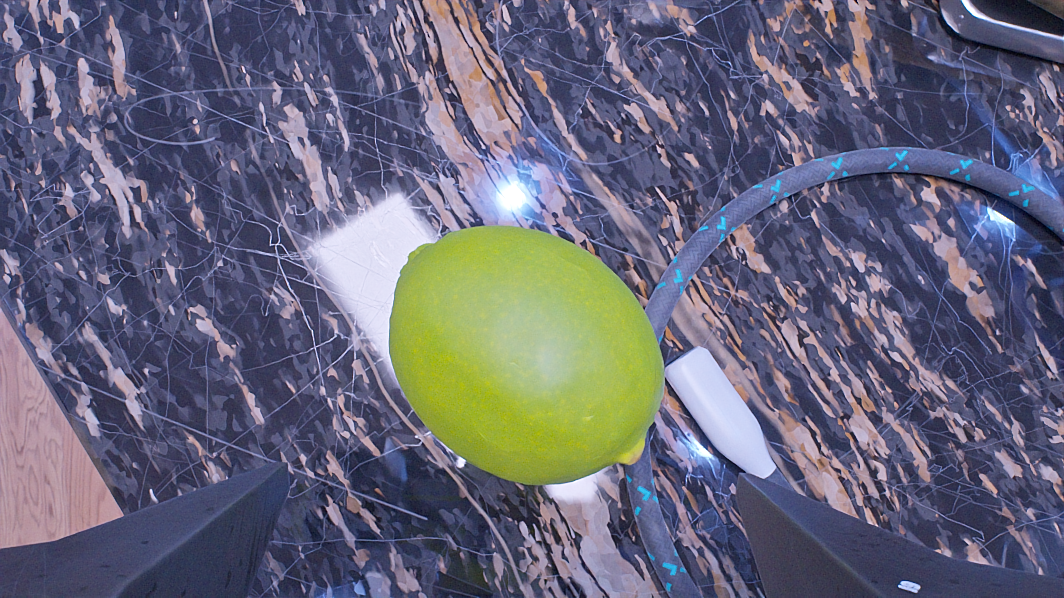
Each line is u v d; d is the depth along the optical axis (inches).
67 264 7.48
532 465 5.64
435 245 6.03
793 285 8.04
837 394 7.87
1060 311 8.23
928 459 7.83
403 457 7.42
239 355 7.46
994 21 8.21
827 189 8.26
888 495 7.73
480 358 5.27
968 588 3.26
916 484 7.77
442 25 8.23
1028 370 8.08
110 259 7.52
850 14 8.65
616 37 8.37
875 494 7.72
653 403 5.77
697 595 7.15
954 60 8.66
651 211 8.05
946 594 3.18
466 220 7.88
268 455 7.32
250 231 7.68
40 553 3.30
